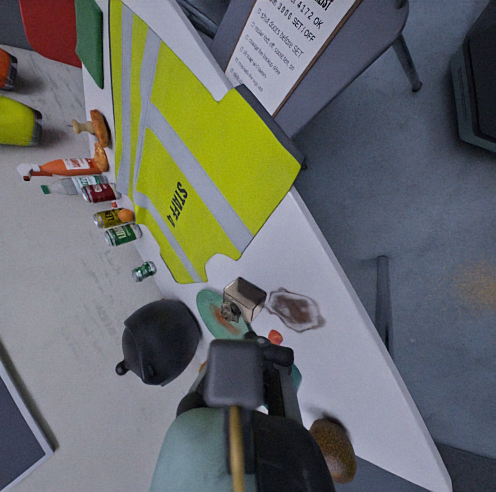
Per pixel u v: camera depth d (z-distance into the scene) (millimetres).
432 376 733
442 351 675
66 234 628
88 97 499
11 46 727
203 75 206
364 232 727
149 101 286
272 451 65
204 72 203
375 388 204
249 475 56
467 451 719
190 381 698
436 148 501
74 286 589
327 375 253
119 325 627
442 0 379
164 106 272
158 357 417
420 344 726
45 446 411
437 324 658
